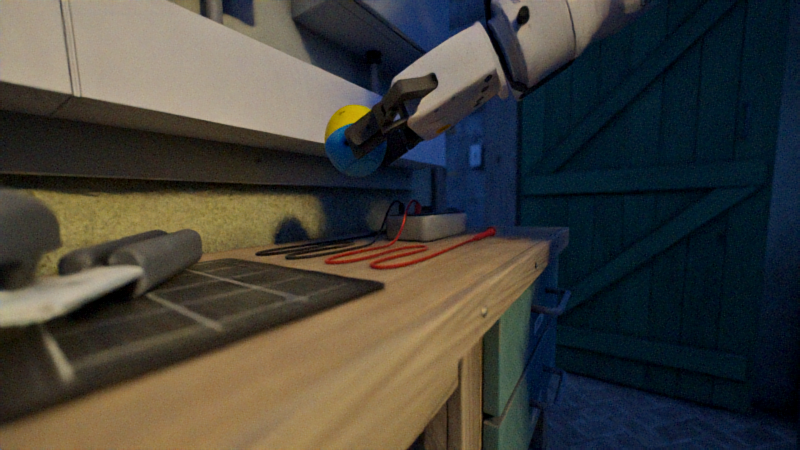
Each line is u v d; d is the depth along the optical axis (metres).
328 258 0.345
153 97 0.298
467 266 0.298
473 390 0.309
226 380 0.111
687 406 1.535
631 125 1.566
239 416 0.092
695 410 1.504
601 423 1.435
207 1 0.395
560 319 1.841
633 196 1.591
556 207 1.792
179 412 0.094
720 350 1.469
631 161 1.581
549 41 0.285
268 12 0.498
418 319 0.163
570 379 1.795
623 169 1.585
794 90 1.362
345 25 0.558
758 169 1.328
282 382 0.109
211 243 0.460
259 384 0.108
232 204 0.482
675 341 1.557
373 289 0.212
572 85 1.688
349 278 0.242
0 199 0.135
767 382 1.499
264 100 0.392
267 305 0.181
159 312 0.174
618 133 1.598
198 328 0.149
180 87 0.316
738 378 1.428
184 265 0.260
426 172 0.988
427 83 0.300
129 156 0.362
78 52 0.255
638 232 1.594
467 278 0.250
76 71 0.254
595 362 1.762
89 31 0.260
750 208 1.368
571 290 1.773
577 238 1.749
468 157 2.201
